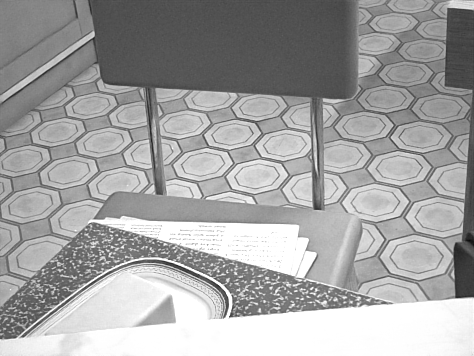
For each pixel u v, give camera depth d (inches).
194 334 2.70
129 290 26.78
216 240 47.90
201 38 47.76
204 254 30.40
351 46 45.73
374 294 72.43
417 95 97.37
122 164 91.55
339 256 47.30
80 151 94.33
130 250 30.94
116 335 2.75
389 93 98.26
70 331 25.57
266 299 28.29
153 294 26.55
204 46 47.92
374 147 89.85
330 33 45.59
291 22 45.92
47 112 101.80
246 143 92.64
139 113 99.70
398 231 78.69
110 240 31.50
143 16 48.15
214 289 28.06
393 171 86.17
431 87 98.49
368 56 105.71
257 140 92.91
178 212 51.70
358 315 2.74
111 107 101.39
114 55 49.72
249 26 46.67
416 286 72.75
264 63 47.37
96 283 28.80
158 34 48.37
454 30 33.36
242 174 88.10
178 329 2.76
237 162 89.91
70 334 2.80
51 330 25.69
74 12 105.21
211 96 101.34
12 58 97.82
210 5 46.76
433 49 105.64
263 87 48.01
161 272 29.08
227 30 47.12
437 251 76.04
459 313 2.68
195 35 47.78
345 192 84.11
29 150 95.43
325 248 47.86
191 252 30.55
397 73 101.74
